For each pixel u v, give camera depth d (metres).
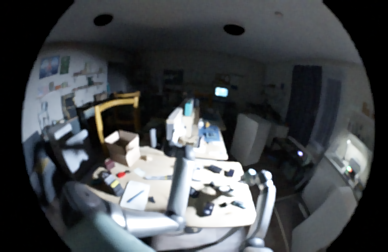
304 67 1.606
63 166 0.817
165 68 3.941
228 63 3.792
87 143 0.866
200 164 0.893
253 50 2.606
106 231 0.054
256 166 2.028
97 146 1.926
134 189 0.587
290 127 2.315
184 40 2.675
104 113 2.820
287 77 2.464
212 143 1.178
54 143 0.632
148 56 3.729
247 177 0.579
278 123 2.459
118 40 1.926
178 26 1.724
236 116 4.574
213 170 0.845
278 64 2.818
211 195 0.648
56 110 0.940
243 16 1.057
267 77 3.656
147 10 0.953
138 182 0.655
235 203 0.573
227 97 4.301
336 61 0.596
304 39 0.863
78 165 0.687
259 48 2.290
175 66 3.911
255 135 1.721
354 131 0.391
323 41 0.514
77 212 0.061
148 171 0.771
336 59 0.569
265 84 3.852
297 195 1.208
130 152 0.764
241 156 2.056
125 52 3.074
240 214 0.510
